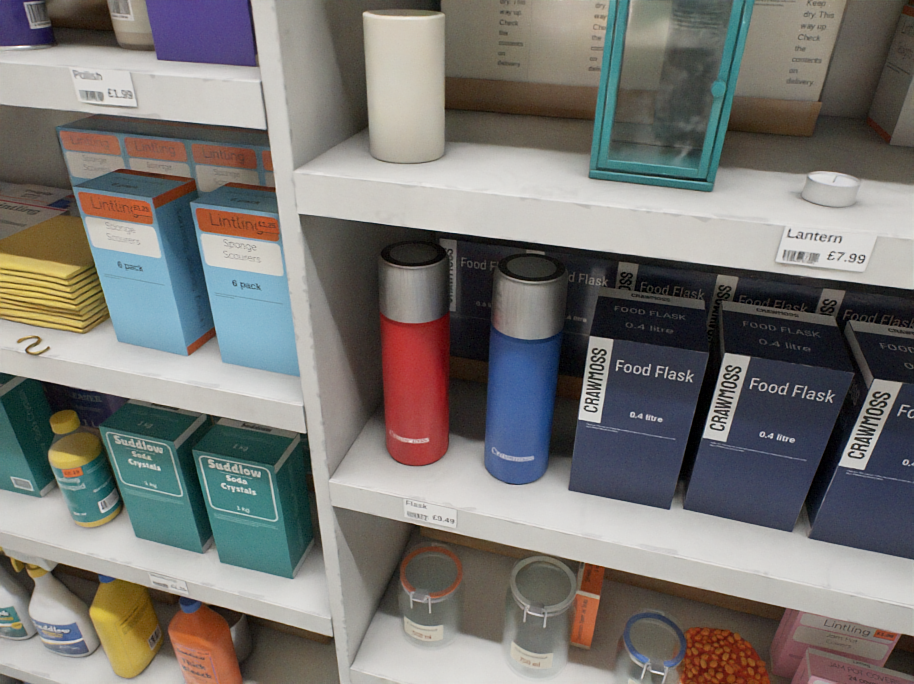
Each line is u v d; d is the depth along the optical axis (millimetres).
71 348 787
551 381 688
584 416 687
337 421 749
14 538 1002
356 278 737
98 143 894
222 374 747
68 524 1017
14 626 1265
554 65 728
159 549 979
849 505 657
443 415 753
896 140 673
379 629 987
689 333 645
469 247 825
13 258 807
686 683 918
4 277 802
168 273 721
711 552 672
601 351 644
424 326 676
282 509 869
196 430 907
